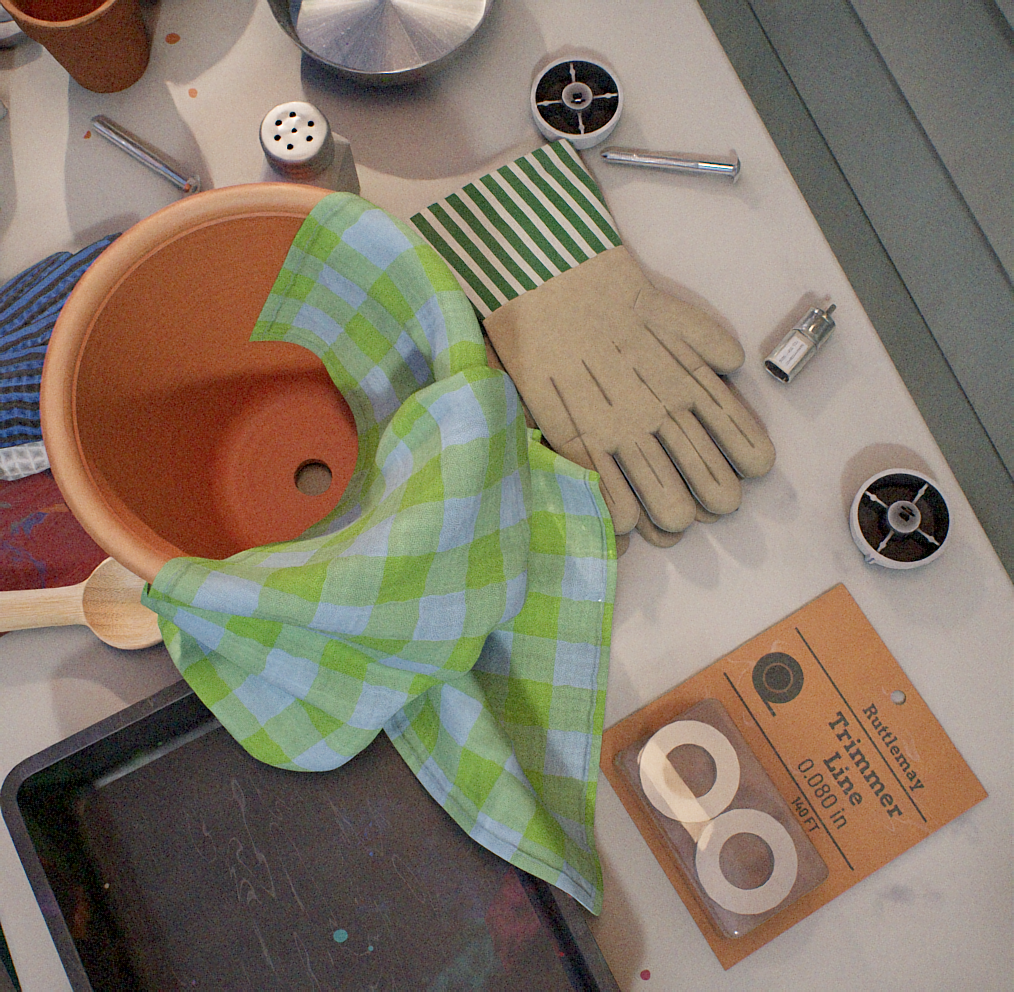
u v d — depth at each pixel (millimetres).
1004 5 620
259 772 707
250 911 689
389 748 710
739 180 801
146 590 618
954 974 682
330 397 748
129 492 609
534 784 702
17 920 692
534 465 738
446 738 669
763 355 771
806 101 867
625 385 742
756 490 750
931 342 855
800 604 733
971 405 838
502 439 587
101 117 815
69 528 744
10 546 742
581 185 775
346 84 820
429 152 807
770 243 790
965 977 682
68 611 714
